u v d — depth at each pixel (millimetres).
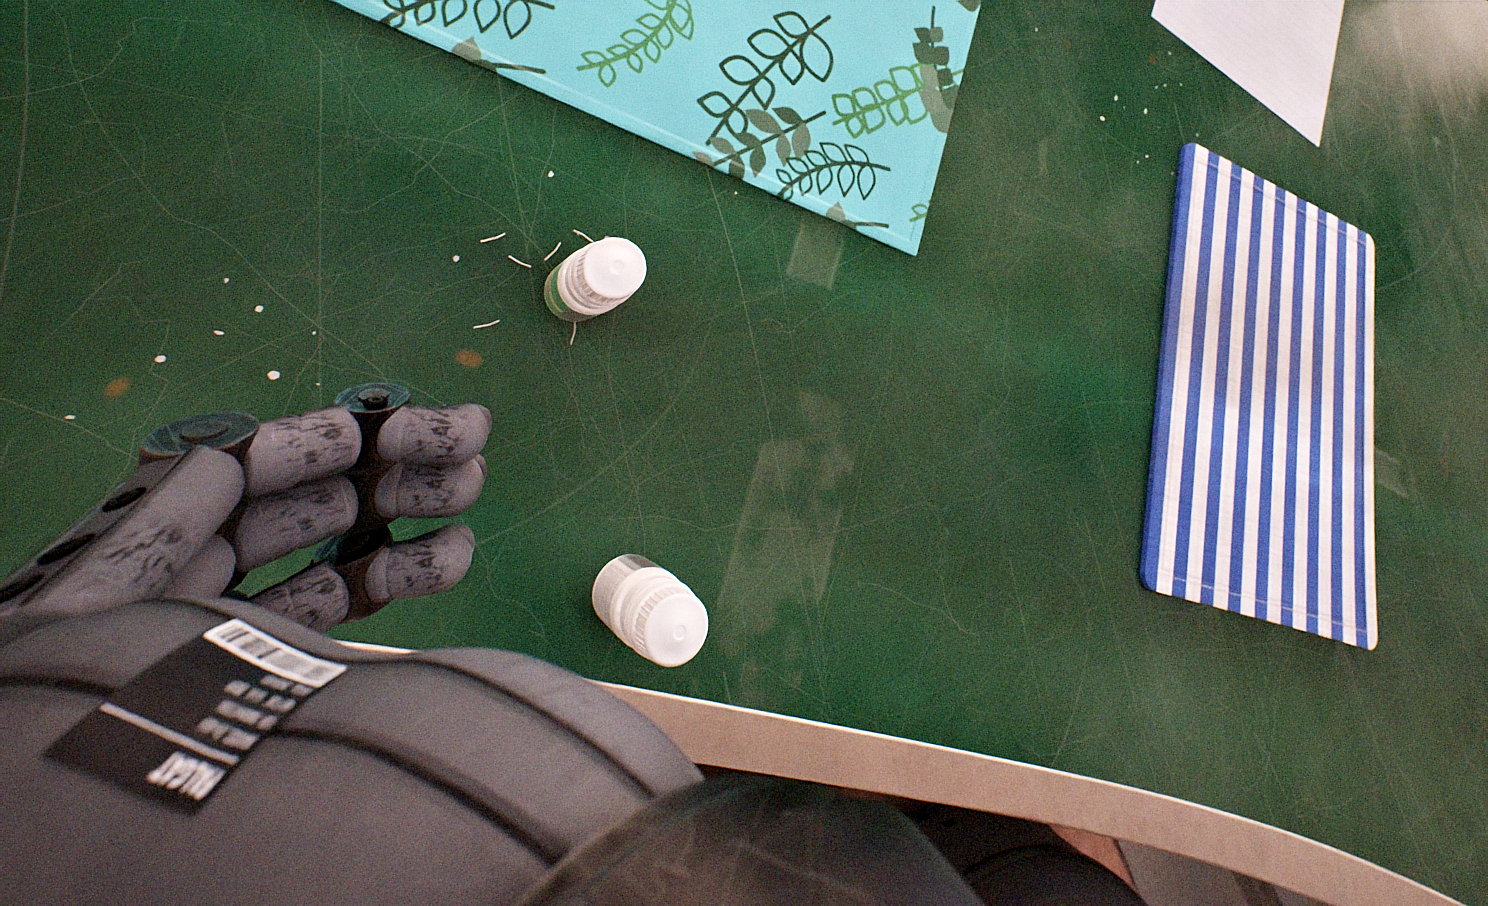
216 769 83
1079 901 551
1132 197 513
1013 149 477
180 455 133
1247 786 453
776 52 415
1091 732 416
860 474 389
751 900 62
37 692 93
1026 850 571
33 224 279
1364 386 569
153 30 302
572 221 353
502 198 342
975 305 440
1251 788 454
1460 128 709
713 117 391
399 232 322
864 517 385
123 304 283
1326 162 612
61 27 293
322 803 78
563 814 76
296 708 86
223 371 289
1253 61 598
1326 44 645
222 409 287
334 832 76
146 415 280
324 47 325
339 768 79
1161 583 452
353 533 165
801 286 395
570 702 85
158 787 84
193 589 134
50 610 108
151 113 297
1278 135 593
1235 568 479
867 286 412
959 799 376
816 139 415
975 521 412
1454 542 581
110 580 112
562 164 356
